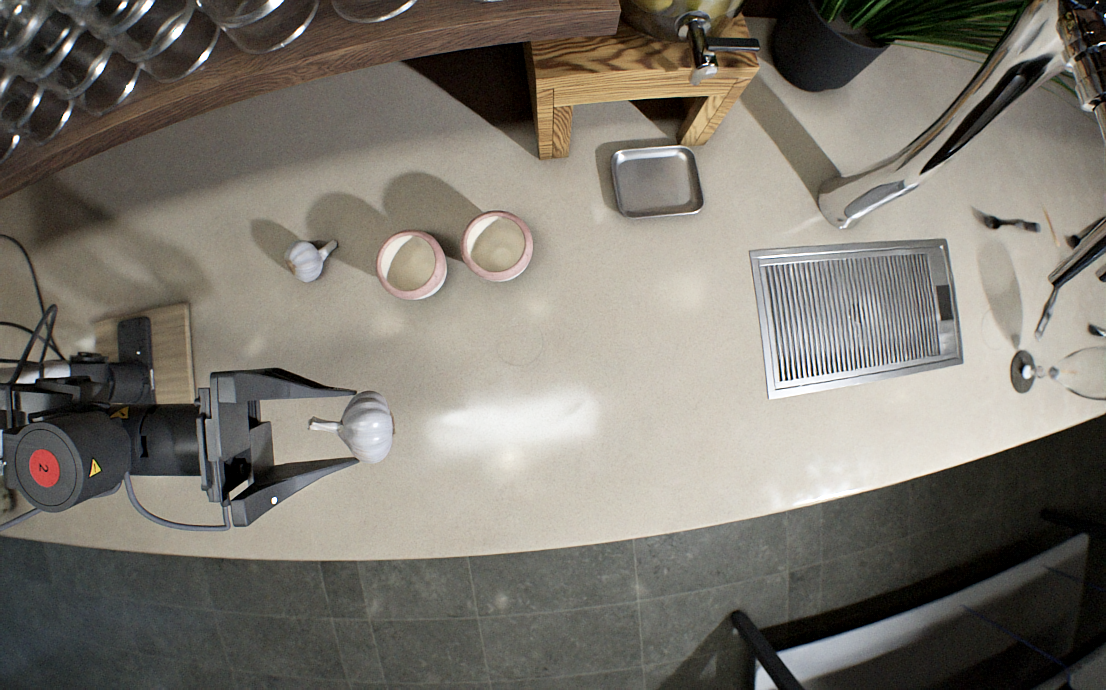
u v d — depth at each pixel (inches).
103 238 21.74
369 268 21.40
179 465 9.96
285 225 21.55
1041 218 21.09
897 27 15.44
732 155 21.41
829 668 46.13
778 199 21.30
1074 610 45.35
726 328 21.09
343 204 21.54
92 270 21.67
